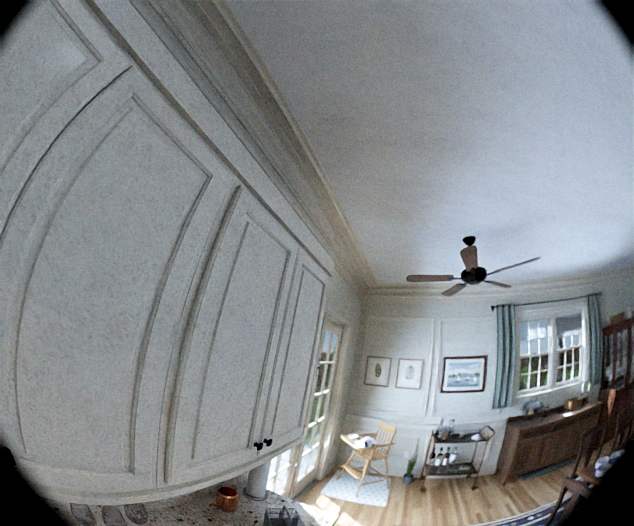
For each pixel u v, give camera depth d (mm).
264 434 651
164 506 348
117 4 169
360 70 819
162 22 502
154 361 360
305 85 936
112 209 309
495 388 2033
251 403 623
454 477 1573
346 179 1504
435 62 685
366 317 3397
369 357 3081
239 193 651
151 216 391
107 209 300
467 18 448
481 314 2678
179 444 347
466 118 876
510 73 566
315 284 1128
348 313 2863
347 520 1043
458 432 1935
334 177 1508
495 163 1046
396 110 966
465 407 2139
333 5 562
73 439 126
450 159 1141
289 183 1480
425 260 2382
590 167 669
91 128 243
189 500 473
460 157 1104
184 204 471
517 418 1621
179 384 407
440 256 2232
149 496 194
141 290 362
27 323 131
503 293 2601
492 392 2059
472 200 1385
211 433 448
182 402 397
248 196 685
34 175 153
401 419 2435
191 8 539
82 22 119
